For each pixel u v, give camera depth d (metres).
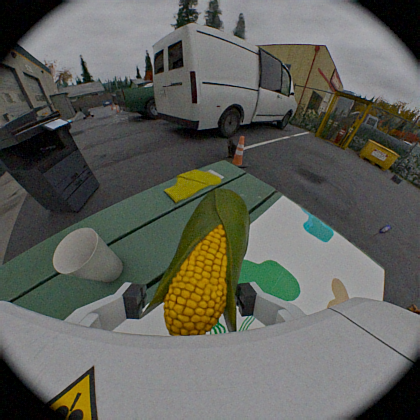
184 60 1.512
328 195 1.642
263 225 0.332
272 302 0.063
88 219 0.314
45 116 0.700
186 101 1.967
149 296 0.208
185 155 2.175
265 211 0.370
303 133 4.522
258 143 2.871
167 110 2.534
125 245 0.273
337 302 0.198
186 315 0.057
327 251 0.280
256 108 2.765
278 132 3.971
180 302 0.059
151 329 0.171
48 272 0.202
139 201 0.372
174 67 1.718
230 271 0.072
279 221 0.344
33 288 0.177
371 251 1.011
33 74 3.919
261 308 0.068
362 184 2.042
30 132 0.598
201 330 0.057
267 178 1.804
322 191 1.698
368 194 1.801
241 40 1.658
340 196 1.656
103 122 4.748
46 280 0.196
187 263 0.073
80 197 1.200
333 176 2.094
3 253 0.726
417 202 1.895
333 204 1.509
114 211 0.340
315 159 2.581
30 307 0.147
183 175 0.463
